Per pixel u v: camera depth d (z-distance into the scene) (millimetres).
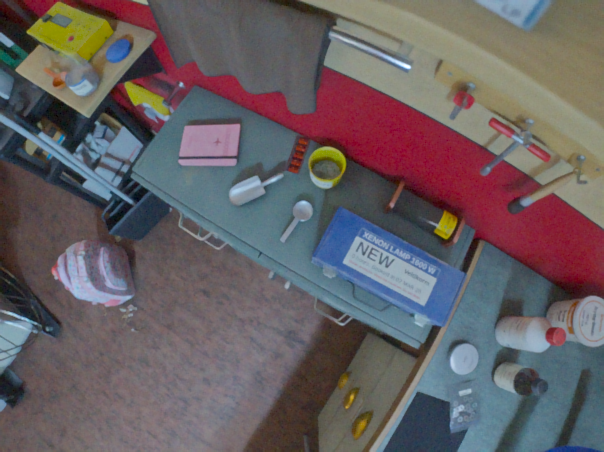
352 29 370
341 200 694
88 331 1481
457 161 502
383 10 135
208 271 1570
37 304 1421
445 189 604
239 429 1372
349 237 576
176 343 1479
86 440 1323
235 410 1398
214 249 1597
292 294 1542
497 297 657
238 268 1573
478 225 653
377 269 561
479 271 672
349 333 1493
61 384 1397
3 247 1596
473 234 673
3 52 736
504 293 659
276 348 1477
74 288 1154
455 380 614
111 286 1304
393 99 455
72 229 1626
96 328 1487
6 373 1400
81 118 1069
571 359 612
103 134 1275
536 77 122
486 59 128
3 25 823
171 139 735
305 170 711
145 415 1376
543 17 133
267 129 738
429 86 390
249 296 1539
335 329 1499
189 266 1576
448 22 129
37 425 1337
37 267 1566
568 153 317
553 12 134
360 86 469
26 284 1539
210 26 395
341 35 308
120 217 1510
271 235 676
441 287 552
